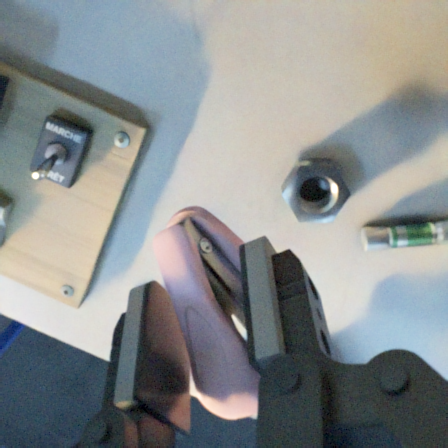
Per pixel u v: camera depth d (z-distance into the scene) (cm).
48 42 23.2
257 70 23.3
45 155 23.1
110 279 27.9
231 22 22.5
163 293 13.0
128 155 23.9
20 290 28.5
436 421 6.7
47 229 25.6
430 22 21.9
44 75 23.8
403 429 6.8
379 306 27.6
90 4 22.5
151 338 11.5
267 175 25.2
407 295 27.3
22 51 23.4
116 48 23.2
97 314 28.8
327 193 25.3
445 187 24.9
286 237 26.4
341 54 22.8
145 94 24.0
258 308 10.1
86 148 23.7
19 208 25.3
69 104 23.2
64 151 23.0
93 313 28.8
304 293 10.4
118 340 12.1
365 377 7.8
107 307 28.6
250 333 9.7
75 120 23.4
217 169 25.2
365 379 7.7
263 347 9.3
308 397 8.0
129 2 22.4
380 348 28.6
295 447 7.5
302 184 25.2
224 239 12.7
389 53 22.6
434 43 22.3
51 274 26.6
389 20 22.0
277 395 8.3
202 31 22.7
